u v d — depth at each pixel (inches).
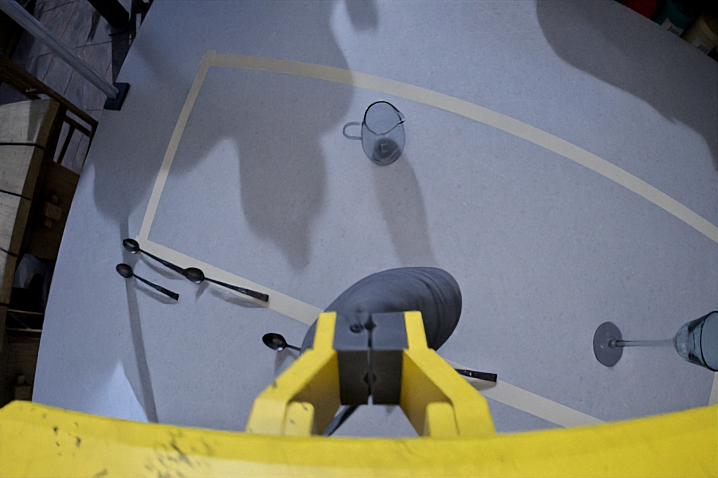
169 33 24.72
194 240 22.50
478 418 2.59
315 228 20.99
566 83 18.64
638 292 17.17
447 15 20.37
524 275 18.63
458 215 19.52
